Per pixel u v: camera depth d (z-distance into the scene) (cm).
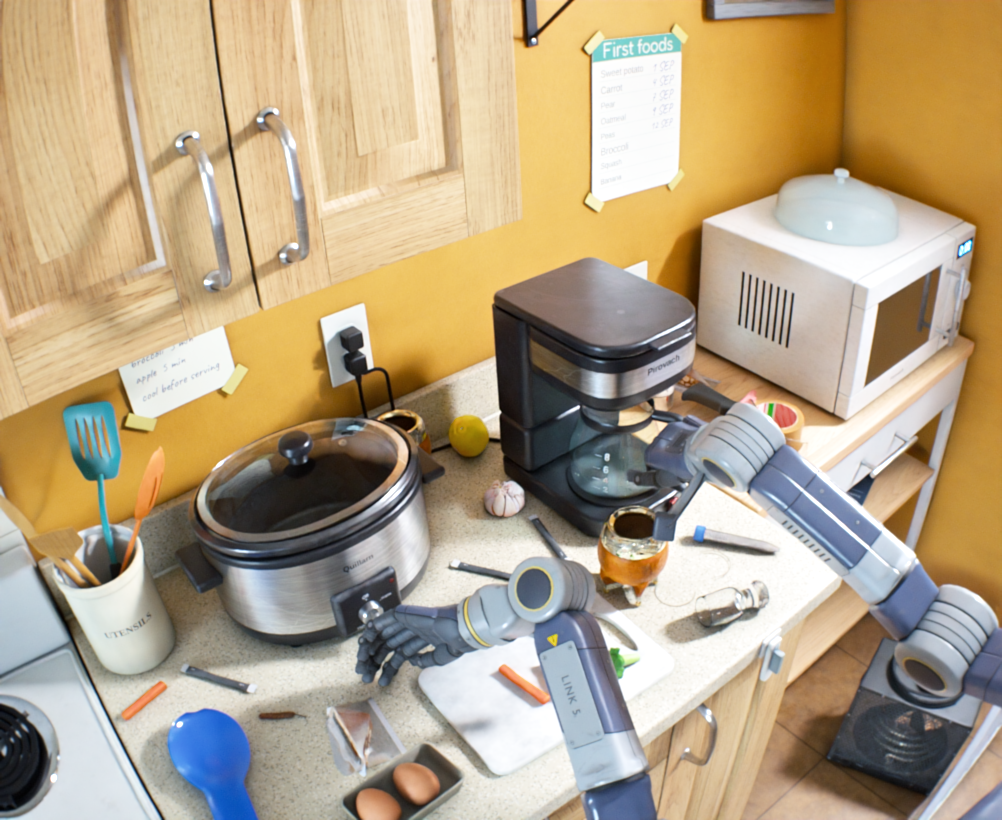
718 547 117.2
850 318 137.4
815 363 147.6
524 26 118.8
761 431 79.7
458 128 81.0
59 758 89.8
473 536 122.4
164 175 65.1
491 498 125.3
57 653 104.6
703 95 148.0
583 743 76.8
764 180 169.7
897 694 161.2
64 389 67.2
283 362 119.4
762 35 150.8
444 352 137.0
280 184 72.1
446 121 80.6
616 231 149.2
